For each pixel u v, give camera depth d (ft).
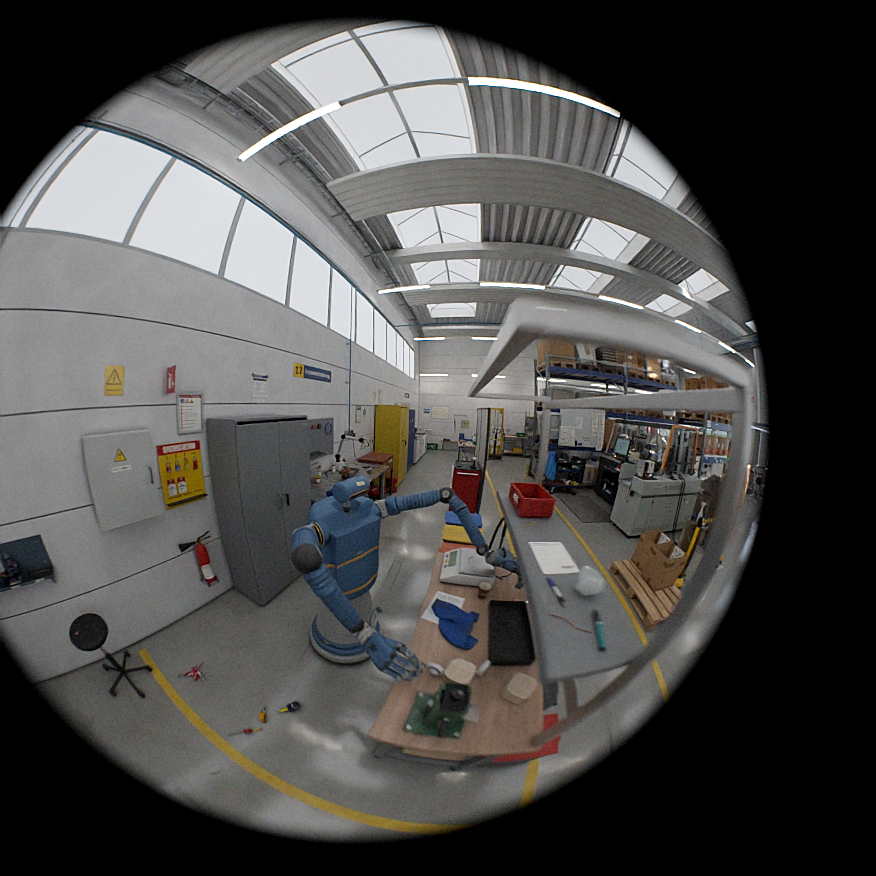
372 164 7.496
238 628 4.536
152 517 4.108
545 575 1.535
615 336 0.386
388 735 0.953
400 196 7.074
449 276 22.523
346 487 3.886
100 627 1.494
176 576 4.436
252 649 3.921
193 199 3.505
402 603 6.120
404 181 6.062
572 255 8.853
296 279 8.639
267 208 6.069
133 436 3.428
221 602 5.393
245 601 5.708
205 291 4.977
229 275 5.705
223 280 5.503
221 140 2.765
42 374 1.520
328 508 4.115
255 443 5.581
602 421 12.367
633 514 5.642
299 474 7.310
